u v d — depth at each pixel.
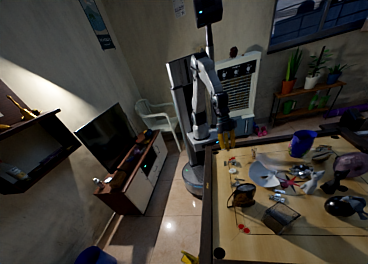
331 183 0.522
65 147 1.073
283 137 0.840
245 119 1.922
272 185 0.613
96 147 1.149
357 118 1.034
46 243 0.950
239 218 0.566
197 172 1.478
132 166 1.428
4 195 0.778
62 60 1.118
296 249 0.447
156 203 1.649
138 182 1.403
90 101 1.347
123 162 1.535
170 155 2.344
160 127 2.168
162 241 1.294
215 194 0.681
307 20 1.567
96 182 1.215
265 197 0.605
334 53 1.667
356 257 0.400
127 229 1.484
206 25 0.767
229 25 1.589
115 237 1.448
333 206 0.460
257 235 0.504
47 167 0.868
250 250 0.476
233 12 1.516
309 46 1.645
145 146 1.690
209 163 0.832
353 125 1.065
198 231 1.279
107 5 1.574
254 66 1.559
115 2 1.552
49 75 1.024
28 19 0.924
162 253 1.216
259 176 0.680
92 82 1.382
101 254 1.084
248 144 0.883
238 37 1.652
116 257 1.290
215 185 0.723
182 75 0.972
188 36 1.690
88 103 1.325
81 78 1.269
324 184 0.545
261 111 2.238
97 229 1.342
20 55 0.876
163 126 2.168
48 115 0.815
